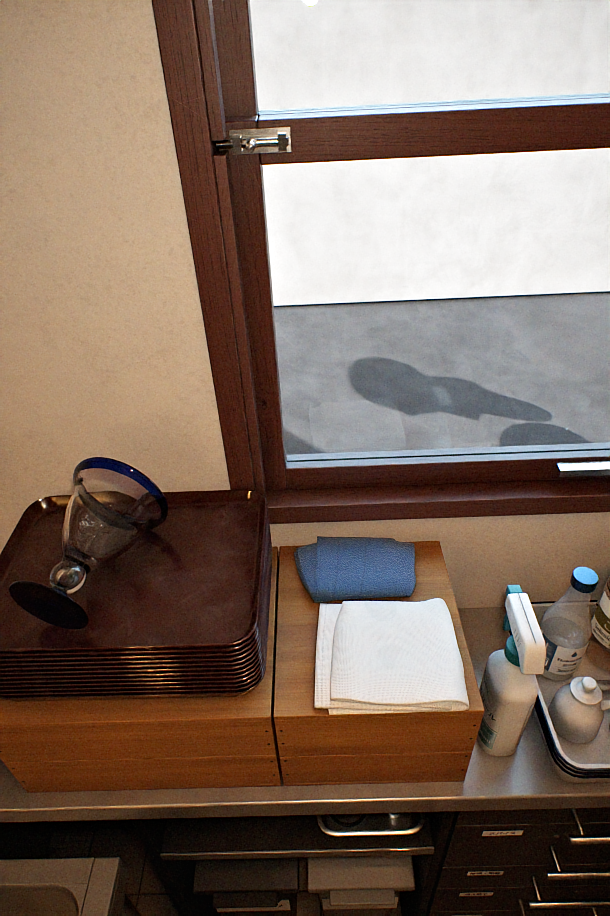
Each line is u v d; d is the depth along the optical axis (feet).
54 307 2.109
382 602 2.463
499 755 2.525
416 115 1.805
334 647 2.286
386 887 3.467
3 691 2.131
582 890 3.382
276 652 2.338
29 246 1.974
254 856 2.979
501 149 1.865
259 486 2.611
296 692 2.197
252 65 1.826
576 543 2.890
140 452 2.520
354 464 2.679
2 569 2.307
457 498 2.666
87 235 1.952
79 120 1.744
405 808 2.465
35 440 2.477
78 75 1.675
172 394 2.340
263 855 2.971
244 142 1.814
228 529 2.460
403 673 2.177
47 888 2.510
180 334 2.178
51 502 2.606
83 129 1.759
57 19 1.595
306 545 2.733
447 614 2.369
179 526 2.488
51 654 1.984
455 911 3.624
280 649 2.348
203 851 2.972
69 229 1.940
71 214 1.910
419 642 2.278
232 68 1.828
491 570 3.011
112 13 1.588
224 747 2.265
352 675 2.169
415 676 2.161
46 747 2.256
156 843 2.914
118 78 1.680
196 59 1.621
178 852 2.970
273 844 2.982
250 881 3.513
